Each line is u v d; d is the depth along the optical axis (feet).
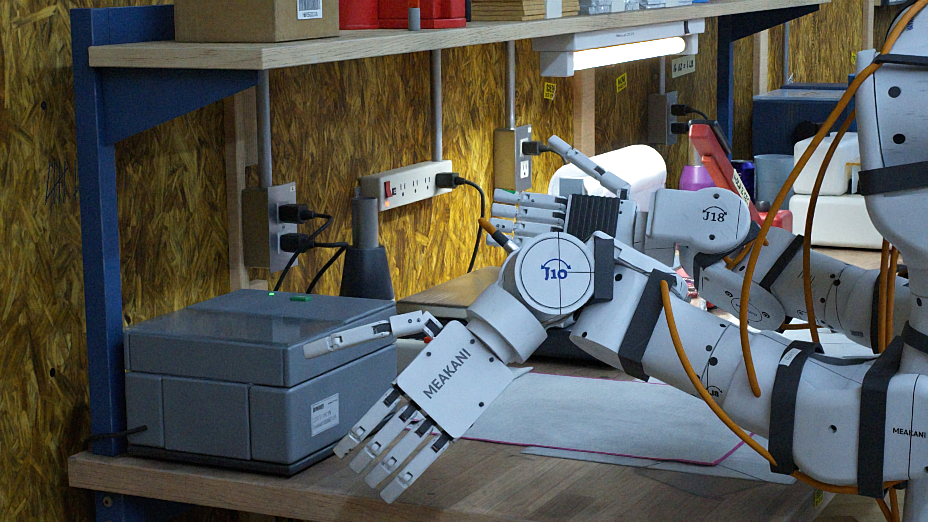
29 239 6.433
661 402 7.137
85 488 6.485
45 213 6.506
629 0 9.301
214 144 7.488
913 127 4.704
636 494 5.951
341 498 6.001
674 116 12.478
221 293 7.609
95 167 6.308
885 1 18.479
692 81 13.272
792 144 13.730
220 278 7.594
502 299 5.226
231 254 7.639
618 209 6.747
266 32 6.241
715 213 6.549
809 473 5.020
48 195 6.511
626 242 6.684
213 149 7.484
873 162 4.724
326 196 8.379
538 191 10.714
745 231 6.509
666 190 6.615
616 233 6.706
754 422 5.122
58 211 6.573
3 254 6.309
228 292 7.658
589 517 5.714
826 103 13.564
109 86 6.273
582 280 5.240
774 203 4.844
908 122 4.704
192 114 7.326
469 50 9.709
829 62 17.040
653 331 5.222
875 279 6.236
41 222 6.488
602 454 6.420
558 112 10.924
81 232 6.384
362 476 6.200
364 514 5.971
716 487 6.017
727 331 5.185
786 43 15.293
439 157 9.250
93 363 6.455
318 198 8.312
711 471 6.192
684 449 6.456
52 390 6.607
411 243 9.216
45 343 6.553
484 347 5.250
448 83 9.496
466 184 9.781
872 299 6.206
